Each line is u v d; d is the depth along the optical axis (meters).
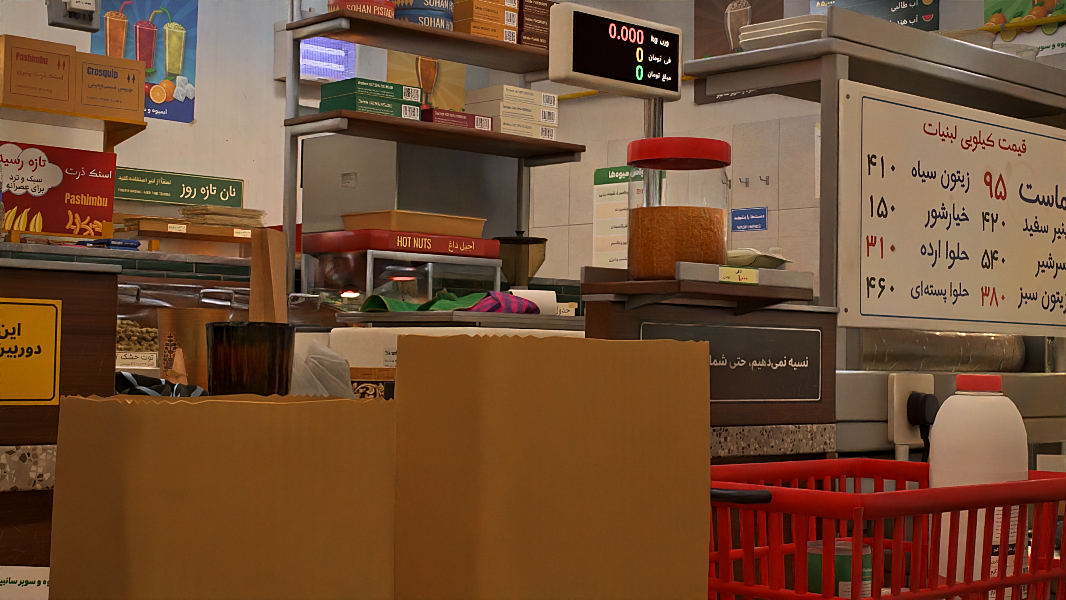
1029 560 1.461
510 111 4.097
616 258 7.234
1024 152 2.088
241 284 3.747
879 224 1.855
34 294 1.101
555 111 4.204
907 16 6.129
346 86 3.782
